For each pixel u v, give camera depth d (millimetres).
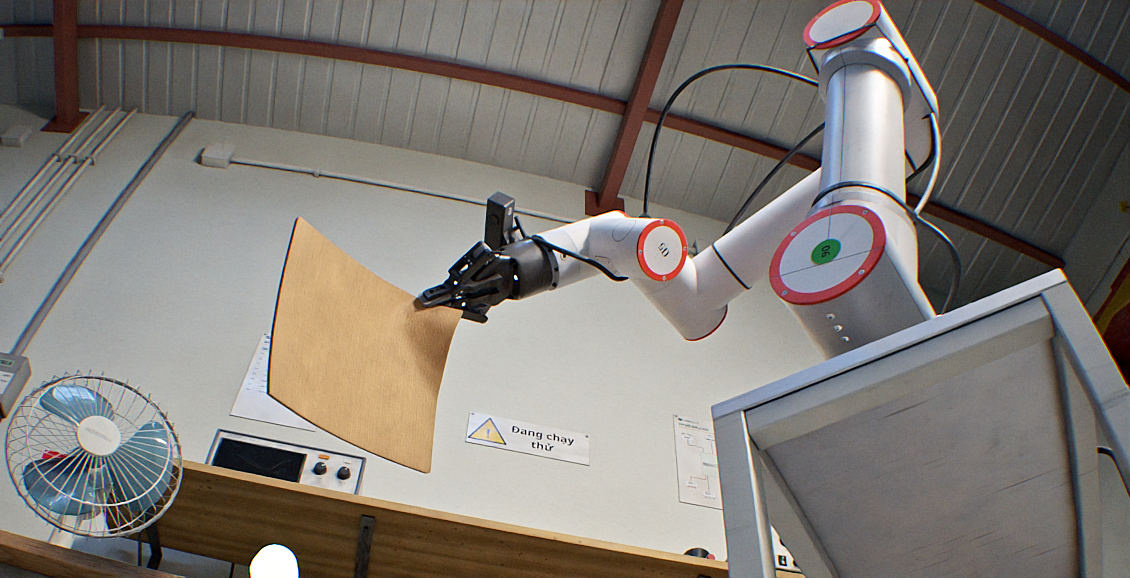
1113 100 2316
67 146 2495
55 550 848
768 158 2776
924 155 959
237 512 1523
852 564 732
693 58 2524
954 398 573
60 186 2381
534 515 1938
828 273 668
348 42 2552
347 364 962
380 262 2412
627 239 1052
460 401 2119
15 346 1918
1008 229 2838
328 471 1607
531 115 2741
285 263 875
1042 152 2558
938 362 520
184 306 2135
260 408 1963
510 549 1544
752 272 1077
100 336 2004
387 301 1040
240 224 2406
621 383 2289
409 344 1056
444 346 1062
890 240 653
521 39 2528
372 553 1584
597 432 2150
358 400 970
